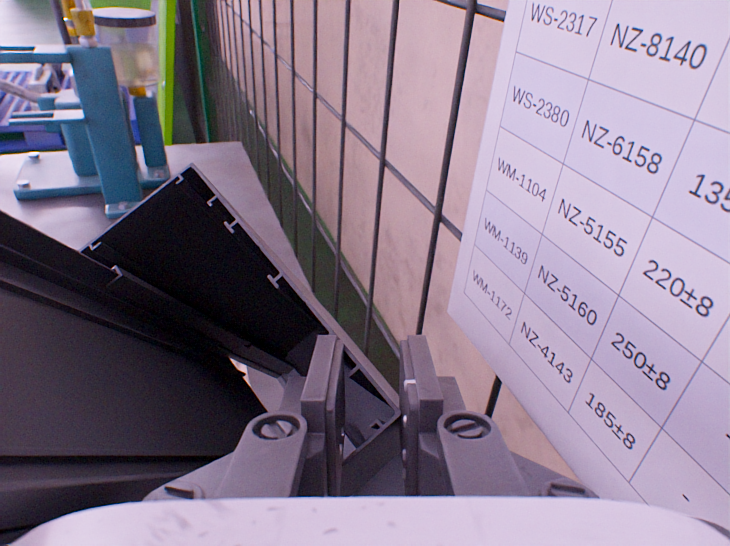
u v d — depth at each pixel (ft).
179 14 8.879
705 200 0.534
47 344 0.394
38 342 0.385
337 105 6.245
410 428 0.359
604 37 0.621
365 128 5.500
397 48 4.492
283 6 7.928
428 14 3.917
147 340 0.581
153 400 0.483
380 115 5.071
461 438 0.318
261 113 11.211
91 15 1.847
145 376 0.508
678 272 0.576
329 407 0.356
